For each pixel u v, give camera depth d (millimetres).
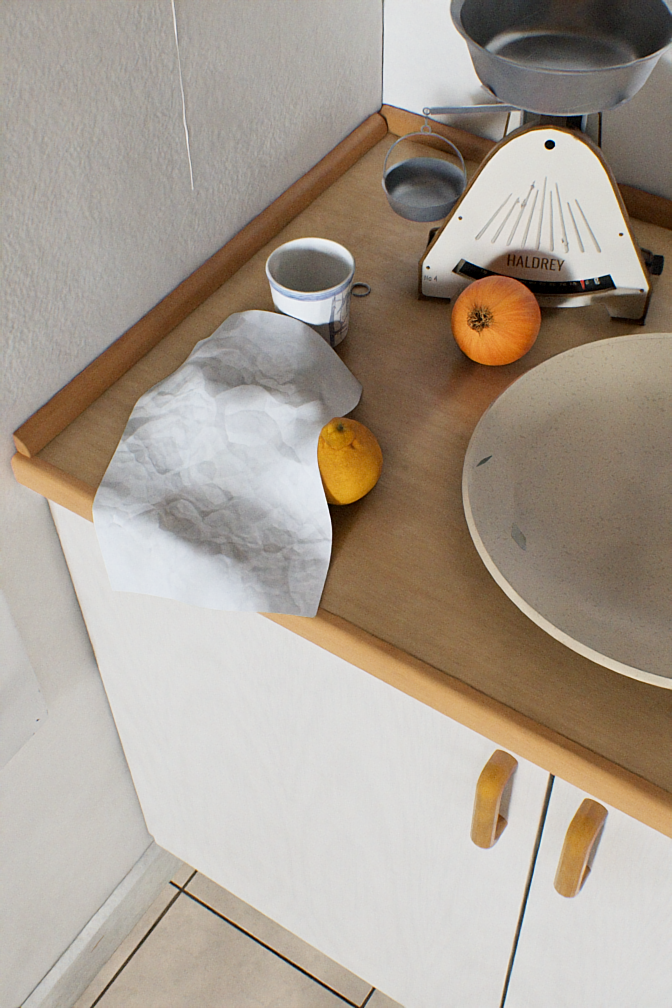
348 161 1339
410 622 951
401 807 1132
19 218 968
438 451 1067
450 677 917
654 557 970
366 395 1114
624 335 1089
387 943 1392
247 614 1054
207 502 1035
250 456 1041
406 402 1107
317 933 1512
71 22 929
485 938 1220
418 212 1155
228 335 1096
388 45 1335
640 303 1152
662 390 1077
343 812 1217
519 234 1122
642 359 1083
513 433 1033
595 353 1081
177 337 1173
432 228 1217
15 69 901
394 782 1105
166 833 1599
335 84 1289
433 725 994
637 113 1218
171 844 1618
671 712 893
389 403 1107
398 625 949
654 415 1067
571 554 972
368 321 1180
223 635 1109
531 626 945
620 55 1047
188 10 1039
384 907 1323
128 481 1054
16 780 1321
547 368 1068
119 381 1136
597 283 1159
